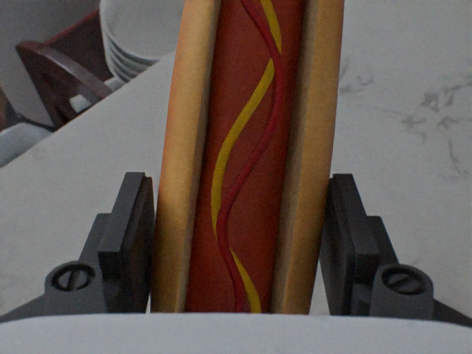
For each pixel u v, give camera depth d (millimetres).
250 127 152
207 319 95
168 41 832
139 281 147
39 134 923
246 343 90
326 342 91
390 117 519
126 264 134
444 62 549
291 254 151
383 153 501
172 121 158
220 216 151
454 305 437
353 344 91
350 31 568
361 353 89
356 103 527
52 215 473
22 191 483
